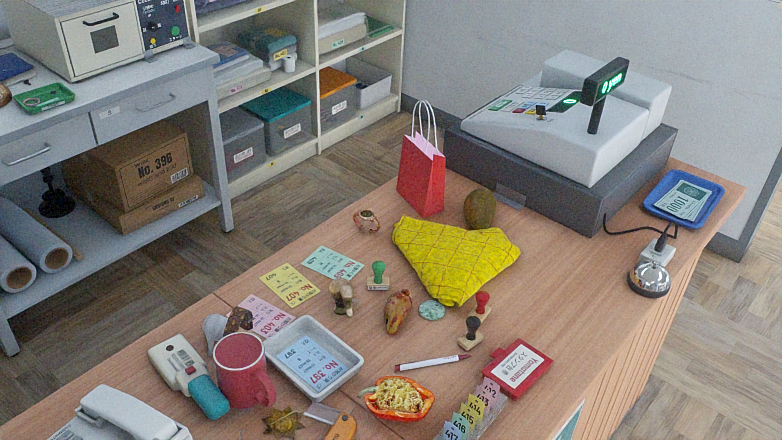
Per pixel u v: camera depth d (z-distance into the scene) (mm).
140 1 2201
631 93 1585
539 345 1253
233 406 1115
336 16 3158
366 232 1488
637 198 1629
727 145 2657
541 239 1493
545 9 2905
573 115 1528
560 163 1486
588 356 1237
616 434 2170
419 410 1095
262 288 1340
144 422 985
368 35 3346
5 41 2383
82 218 2627
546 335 1273
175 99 2289
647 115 1566
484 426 1112
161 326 1252
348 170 3266
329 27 3107
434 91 3533
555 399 1160
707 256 2875
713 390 2323
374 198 1586
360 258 1420
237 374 1064
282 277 1364
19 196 2709
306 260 1406
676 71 2657
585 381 1193
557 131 1470
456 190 1624
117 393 1045
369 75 3696
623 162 1555
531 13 2958
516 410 1139
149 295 2564
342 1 3609
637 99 1579
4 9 2231
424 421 1115
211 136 2569
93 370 1168
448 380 1182
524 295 1354
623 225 1544
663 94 1594
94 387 1140
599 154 1420
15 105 2045
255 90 2869
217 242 2817
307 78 3144
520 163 1536
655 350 2002
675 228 1448
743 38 2444
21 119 1984
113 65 2227
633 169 1534
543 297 1352
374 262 1322
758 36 2409
